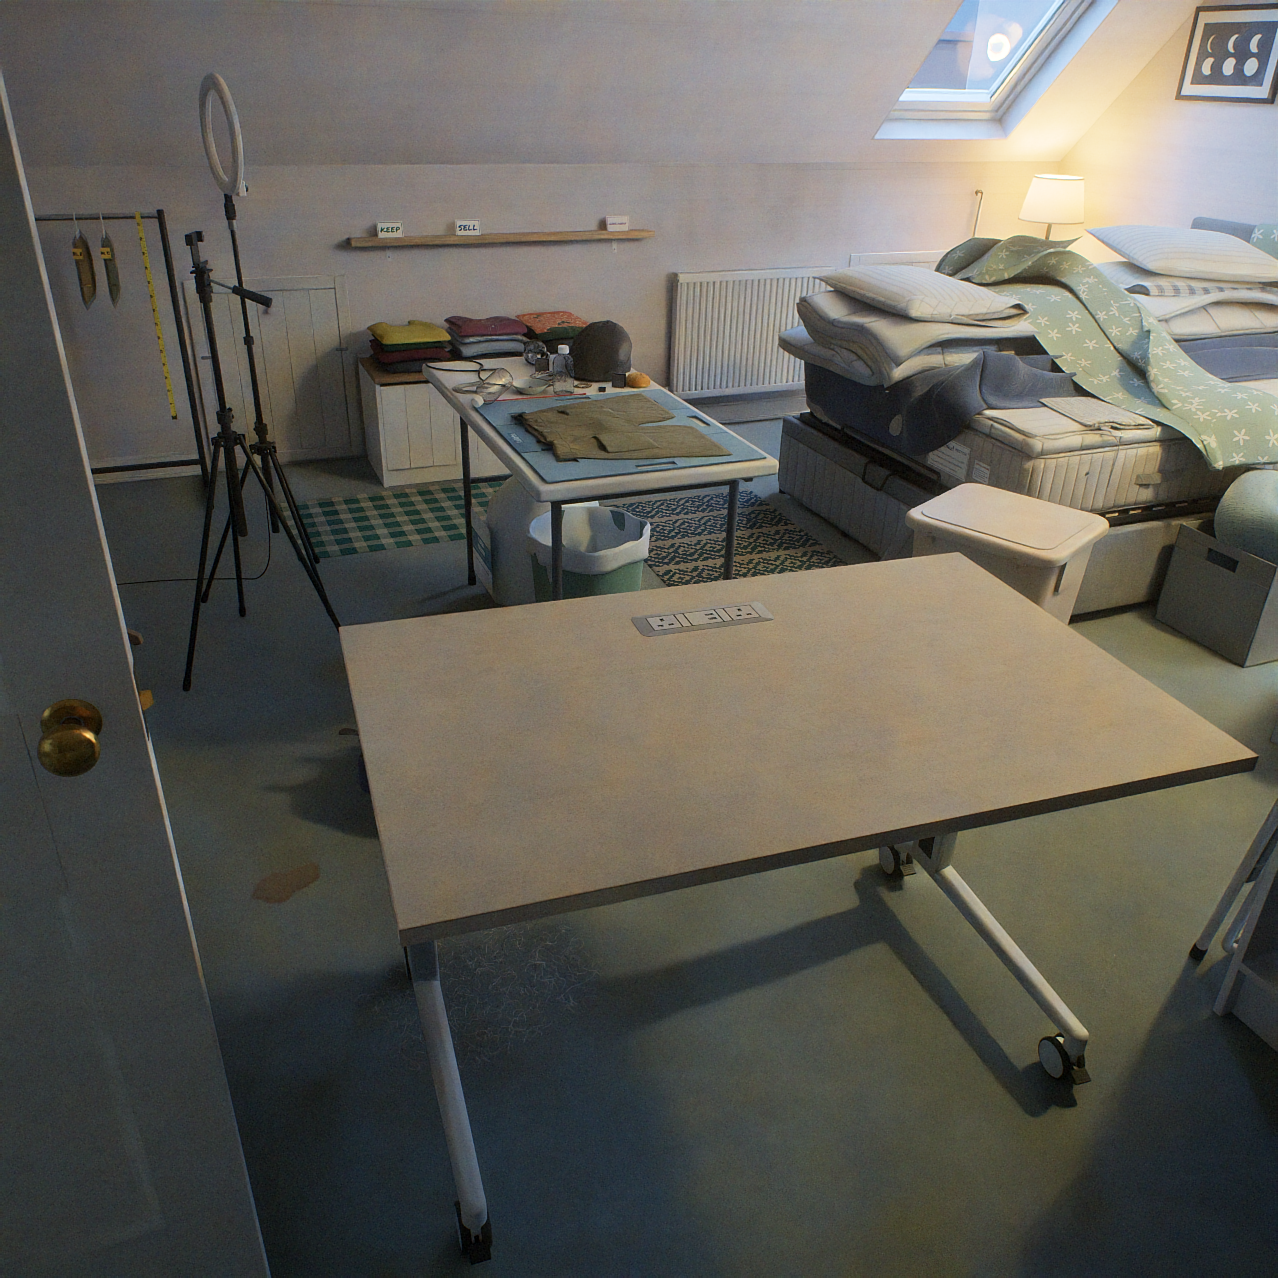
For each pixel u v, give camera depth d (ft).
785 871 7.917
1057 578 9.181
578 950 7.161
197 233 8.858
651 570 12.587
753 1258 5.336
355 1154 5.789
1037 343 12.696
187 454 14.947
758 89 14.708
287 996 6.750
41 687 3.363
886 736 5.071
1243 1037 6.645
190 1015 4.137
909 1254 5.373
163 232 12.829
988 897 7.720
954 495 9.987
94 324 13.848
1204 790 8.950
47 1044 4.002
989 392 11.437
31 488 3.098
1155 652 11.086
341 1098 6.098
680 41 13.546
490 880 4.112
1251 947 6.536
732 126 15.283
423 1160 5.767
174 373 14.461
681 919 7.445
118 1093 4.207
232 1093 6.110
